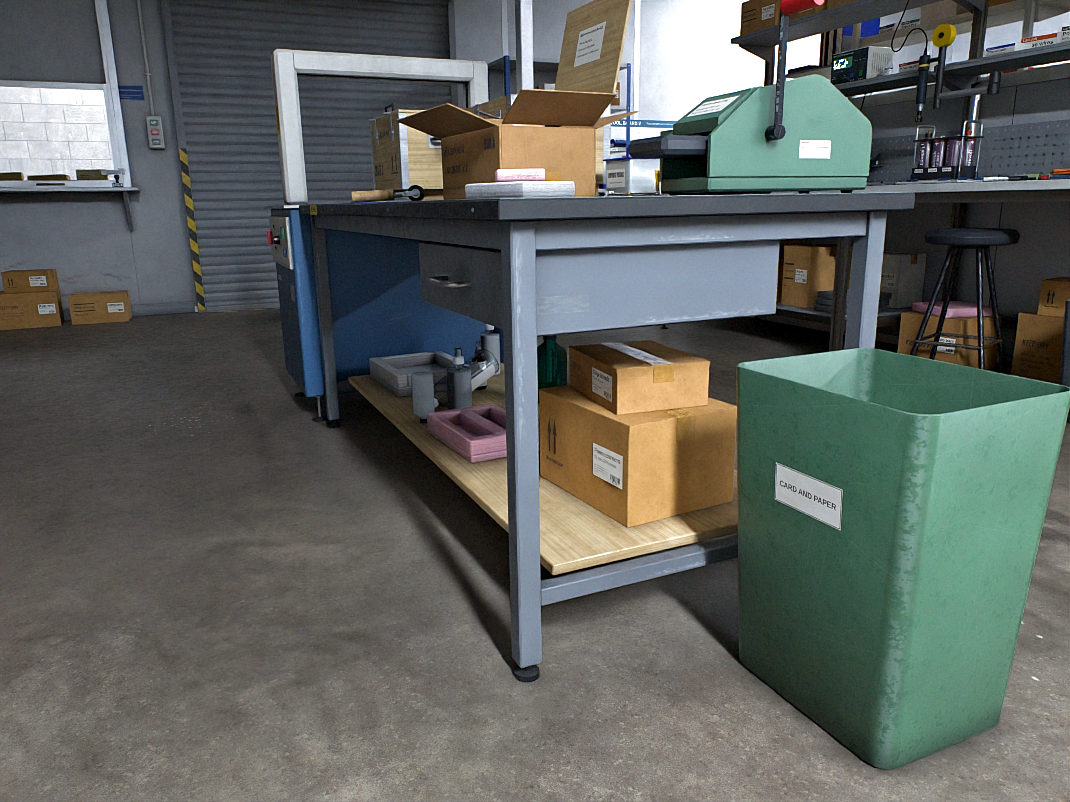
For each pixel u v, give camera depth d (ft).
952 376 3.940
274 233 9.836
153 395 10.894
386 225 5.772
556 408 5.350
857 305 4.705
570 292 3.927
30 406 10.400
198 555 5.843
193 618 4.946
